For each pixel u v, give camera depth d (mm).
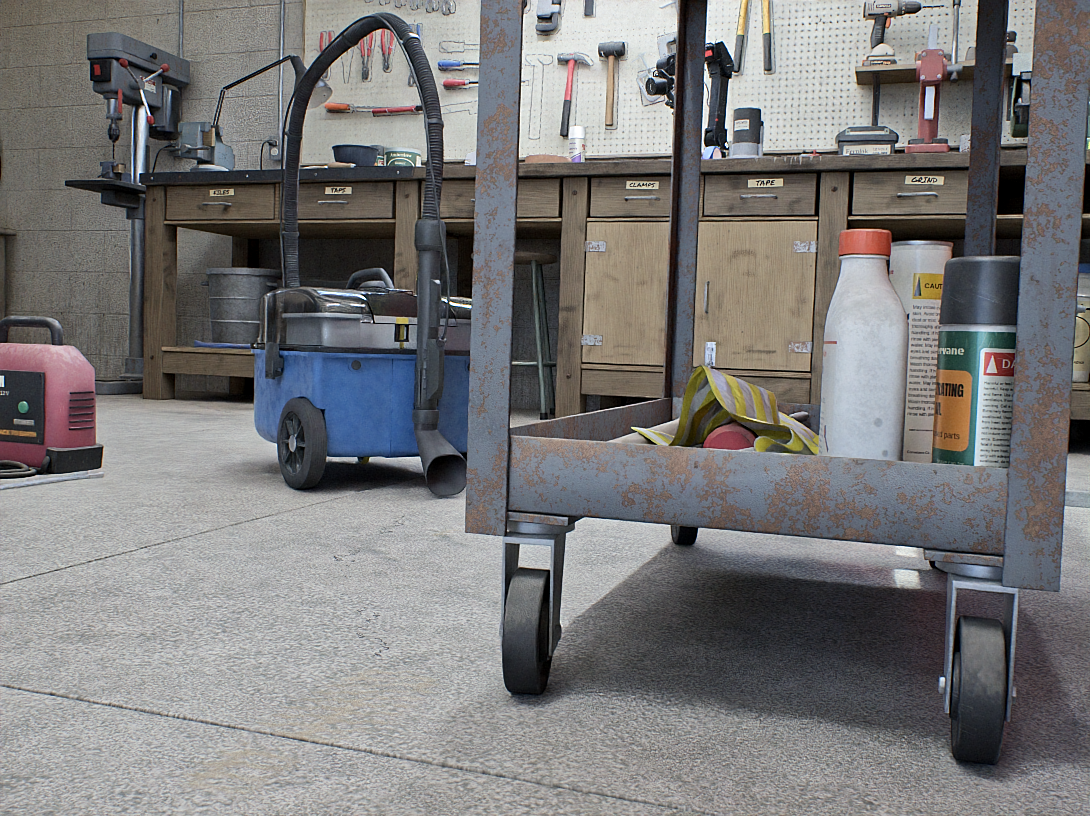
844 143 3692
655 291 3495
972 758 710
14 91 5236
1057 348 686
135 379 4543
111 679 842
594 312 3568
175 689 824
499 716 789
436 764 700
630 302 3525
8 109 5255
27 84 5207
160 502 1709
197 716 768
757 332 3389
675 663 936
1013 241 3754
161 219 4141
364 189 3838
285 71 4718
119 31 5011
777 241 3357
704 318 3444
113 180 4335
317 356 1849
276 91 4738
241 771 674
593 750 729
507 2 803
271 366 1964
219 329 4250
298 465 1899
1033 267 689
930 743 764
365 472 2172
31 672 853
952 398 726
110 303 5089
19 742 709
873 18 3759
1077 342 3271
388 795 647
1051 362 688
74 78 5110
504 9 804
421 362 1892
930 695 872
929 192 3165
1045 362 689
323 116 4633
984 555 712
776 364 3373
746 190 3381
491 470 822
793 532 752
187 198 4096
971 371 716
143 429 2935
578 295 3582
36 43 5179
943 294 741
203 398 4361
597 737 753
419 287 1892
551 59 4275
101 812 611
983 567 724
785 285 3354
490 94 811
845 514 739
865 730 786
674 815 632
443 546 1427
